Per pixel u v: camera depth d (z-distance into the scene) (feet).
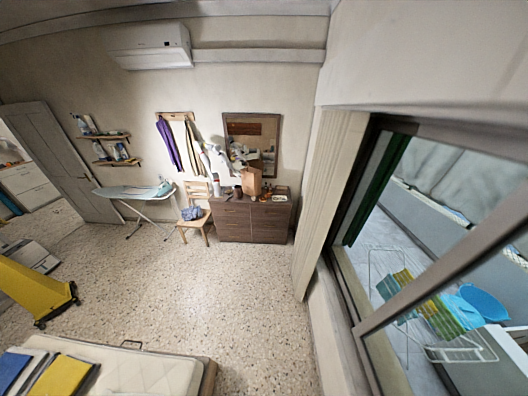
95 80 4.996
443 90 0.820
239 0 3.726
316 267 4.233
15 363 2.226
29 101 5.380
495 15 0.573
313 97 5.126
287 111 5.418
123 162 6.256
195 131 5.959
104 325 4.653
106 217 8.585
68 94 5.254
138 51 4.088
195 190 7.368
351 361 2.563
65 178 7.069
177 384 2.564
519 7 0.493
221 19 4.080
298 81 4.882
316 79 4.826
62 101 5.395
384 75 1.295
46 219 9.051
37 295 4.240
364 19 2.405
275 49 4.297
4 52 4.400
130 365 2.728
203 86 5.063
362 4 2.451
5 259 3.712
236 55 4.412
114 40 3.927
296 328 4.813
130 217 9.080
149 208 8.554
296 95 5.116
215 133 5.977
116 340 4.354
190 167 6.909
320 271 4.078
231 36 4.293
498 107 0.677
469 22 0.674
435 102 0.890
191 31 4.244
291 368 4.015
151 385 2.528
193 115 5.571
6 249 4.982
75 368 2.392
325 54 4.309
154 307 5.204
